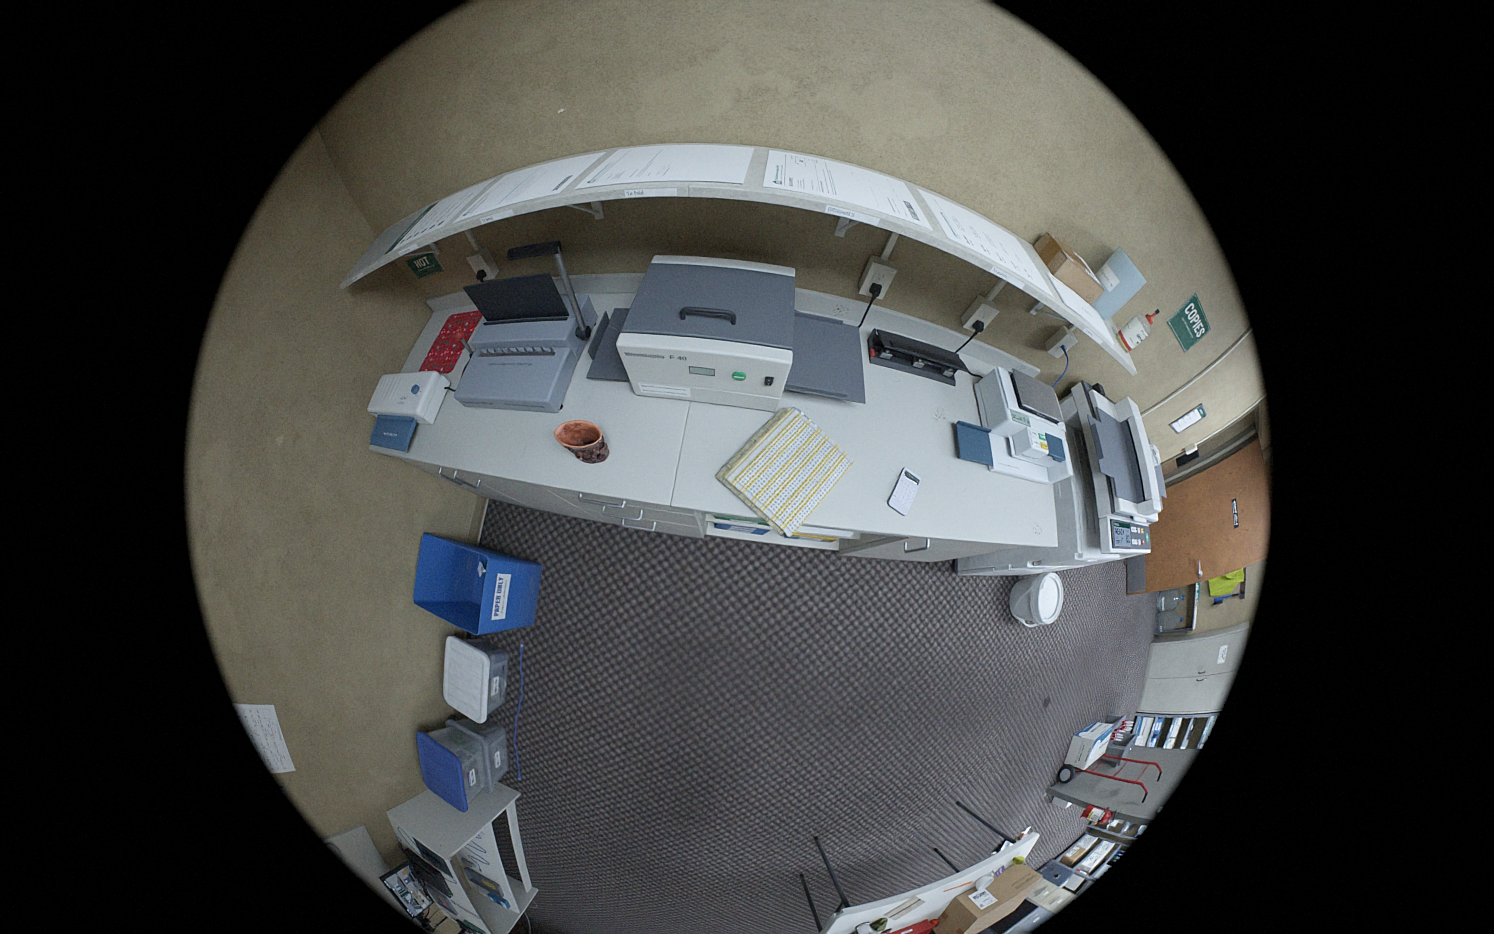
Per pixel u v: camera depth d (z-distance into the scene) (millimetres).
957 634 1425
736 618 1450
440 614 979
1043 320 632
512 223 614
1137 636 1271
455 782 673
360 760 346
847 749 1245
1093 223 262
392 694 709
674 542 1545
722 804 1138
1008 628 1422
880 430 776
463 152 343
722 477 705
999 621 1438
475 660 1090
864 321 876
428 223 391
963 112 228
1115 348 361
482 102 228
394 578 874
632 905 769
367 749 421
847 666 1386
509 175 431
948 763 1172
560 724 1235
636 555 1520
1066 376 787
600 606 1439
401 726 689
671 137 432
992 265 364
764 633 1433
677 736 1262
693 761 1220
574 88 278
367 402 692
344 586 591
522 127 340
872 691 1344
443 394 756
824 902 805
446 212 397
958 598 1486
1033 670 1321
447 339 844
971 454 734
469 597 1367
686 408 773
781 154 423
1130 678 1127
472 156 367
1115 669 1208
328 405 506
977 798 1041
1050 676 1292
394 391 679
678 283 637
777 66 256
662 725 1276
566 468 720
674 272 649
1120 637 1305
